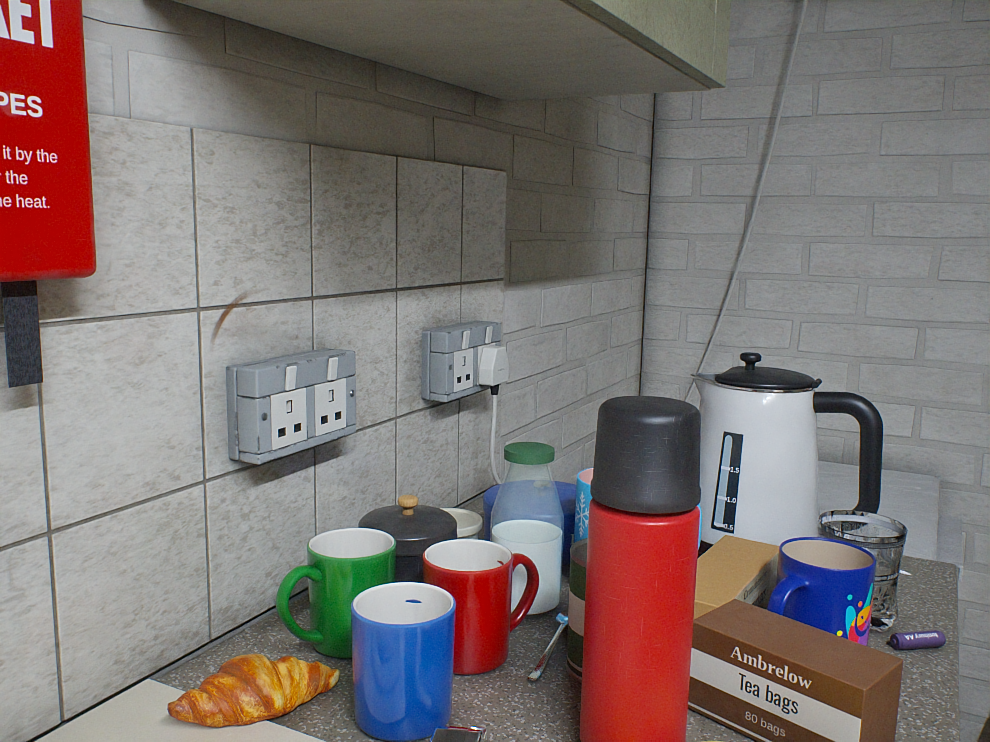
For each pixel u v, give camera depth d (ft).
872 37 5.251
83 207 1.941
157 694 2.325
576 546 2.521
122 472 2.272
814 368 5.671
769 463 3.136
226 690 2.171
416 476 3.587
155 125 2.258
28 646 2.078
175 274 2.364
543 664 2.520
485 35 2.597
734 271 5.819
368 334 3.187
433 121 3.475
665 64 2.998
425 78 3.383
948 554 4.205
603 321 5.432
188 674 2.448
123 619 2.321
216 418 2.551
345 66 2.944
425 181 3.428
